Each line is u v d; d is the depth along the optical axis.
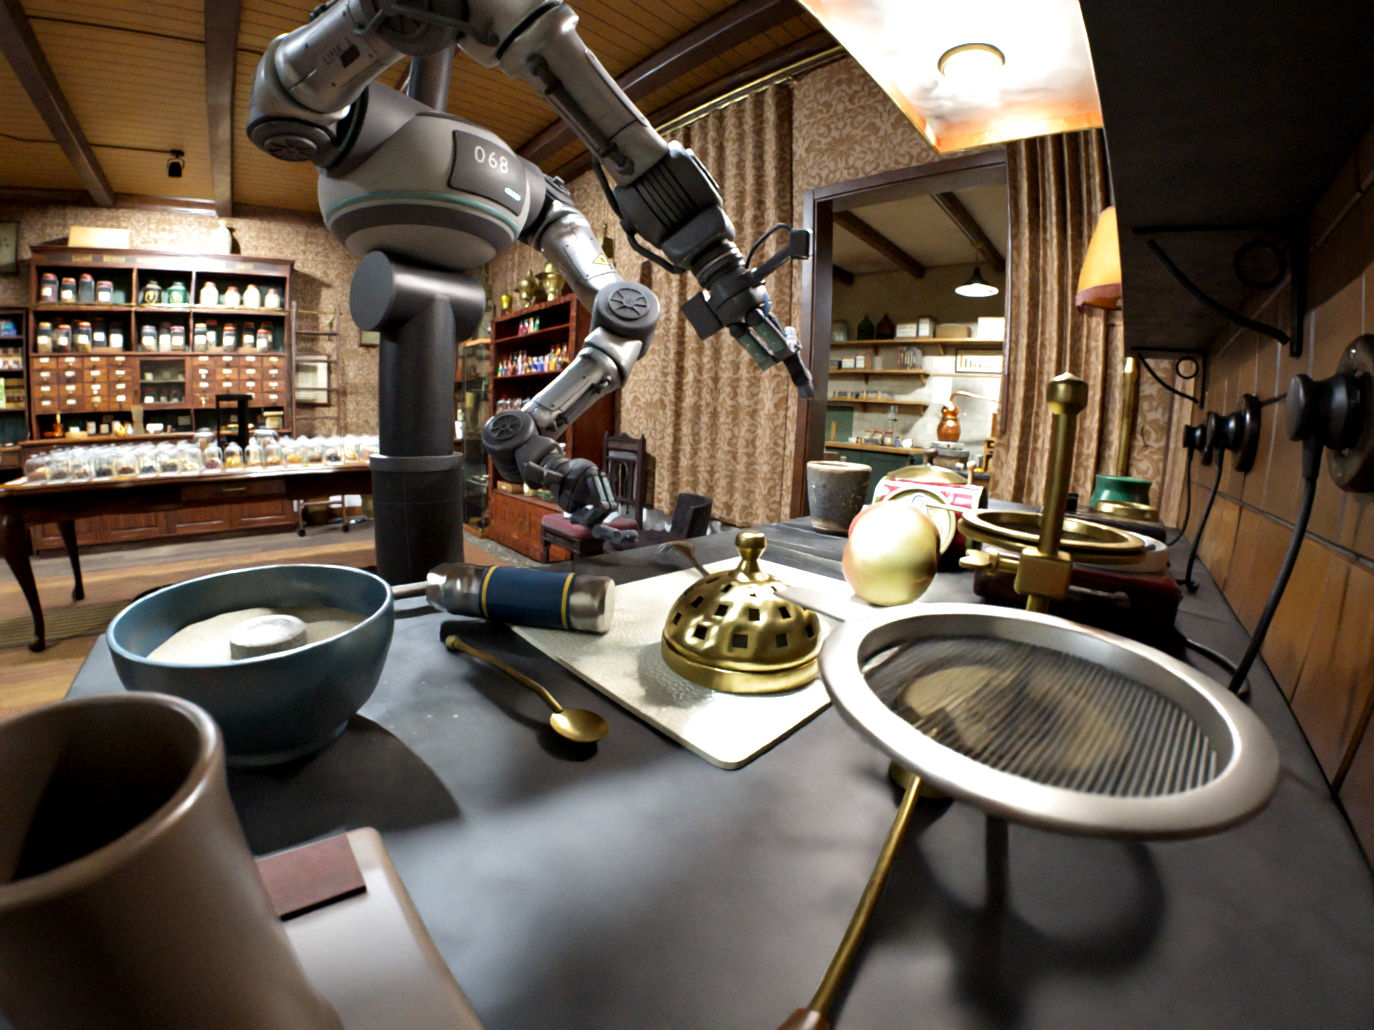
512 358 4.087
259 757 0.167
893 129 1.822
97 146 2.186
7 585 2.118
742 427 2.557
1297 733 0.172
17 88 1.453
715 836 0.163
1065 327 1.476
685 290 2.743
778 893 0.138
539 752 0.207
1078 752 0.070
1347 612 0.151
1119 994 0.085
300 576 0.240
